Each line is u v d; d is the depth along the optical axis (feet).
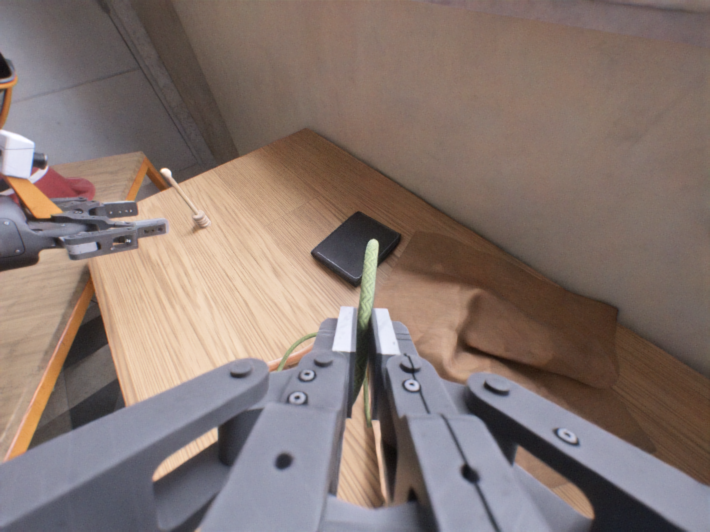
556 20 0.722
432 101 1.145
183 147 3.854
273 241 1.348
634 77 0.672
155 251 1.348
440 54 1.009
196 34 2.872
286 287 1.179
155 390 0.947
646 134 0.711
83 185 2.173
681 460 0.761
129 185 2.248
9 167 0.761
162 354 1.025
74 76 2.785
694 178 0.689
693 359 0.925
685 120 0.648
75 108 2.928
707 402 0.842
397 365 0.207
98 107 3.040
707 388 0.865
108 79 2.957
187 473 0.177
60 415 3.403
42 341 1.397
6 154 0.749
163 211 1.531
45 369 1.352
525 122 0.916
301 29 1.533
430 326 0.876
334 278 1.195
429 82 1.107
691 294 0.828
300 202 1.518
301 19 1.487
